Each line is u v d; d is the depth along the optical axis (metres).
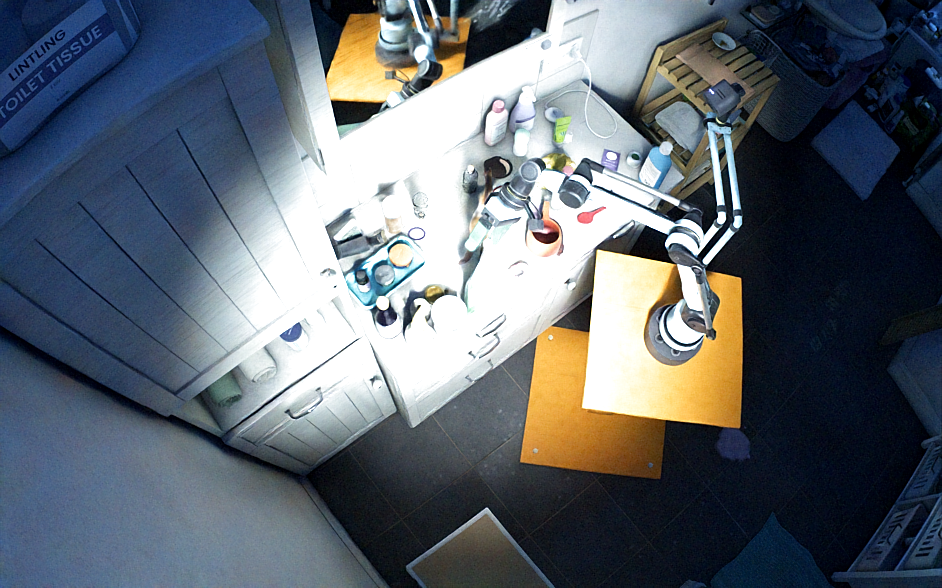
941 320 2.006
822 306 2.463
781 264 2.529
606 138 1.671
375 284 1.459
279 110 0.588
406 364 1.394
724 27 1.977
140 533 0.593
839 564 2.015
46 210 0.441
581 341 2.326
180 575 0.617
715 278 1.583
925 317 2.175
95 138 0.419
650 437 2.196
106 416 0.720
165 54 0.445
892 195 2.769
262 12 0.760
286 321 0.999
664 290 1.560
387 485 2.097
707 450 2.197
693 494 2.130
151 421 0.909
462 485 2.113
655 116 2.202
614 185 1.609
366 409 1.845
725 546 2.053
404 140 1.434
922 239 2.675
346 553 1.795
